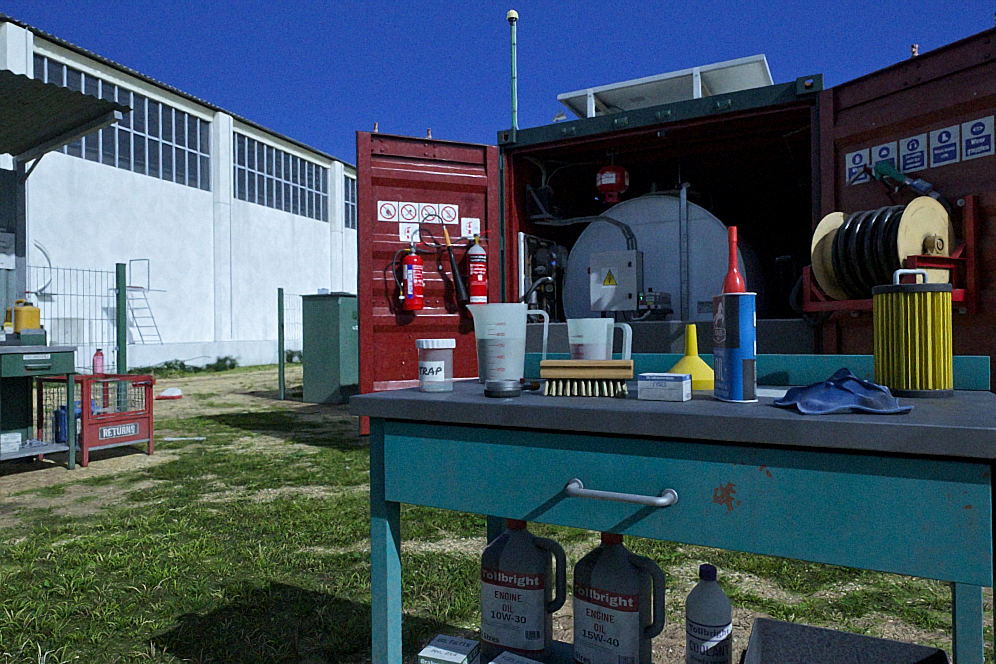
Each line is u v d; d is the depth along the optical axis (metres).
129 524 3.172
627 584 1.273
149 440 5.067
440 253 5.140
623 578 1.278
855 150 4.017
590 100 5.139
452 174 5.184
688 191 6.189
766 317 6.753
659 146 5.880
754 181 7.308
